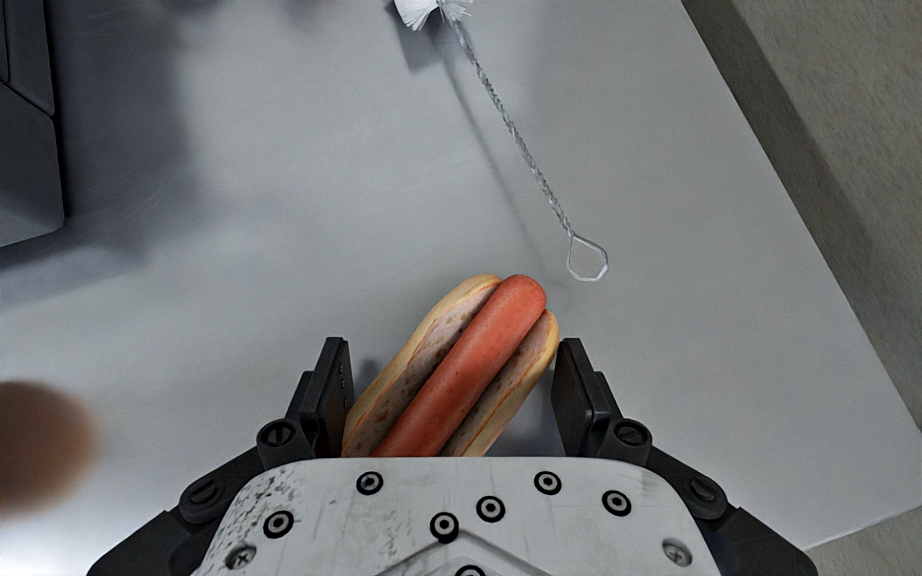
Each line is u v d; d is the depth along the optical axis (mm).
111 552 106
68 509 183
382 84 232
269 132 226
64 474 187
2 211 181
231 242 211
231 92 232
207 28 242
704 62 234
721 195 215
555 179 218
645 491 99
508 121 197
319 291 205
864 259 338
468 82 232
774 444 186
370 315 202
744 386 192
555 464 104
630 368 195
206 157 223
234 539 88
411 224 213
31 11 226
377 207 215
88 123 228
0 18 204
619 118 226
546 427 189
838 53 316
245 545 89
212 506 115
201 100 231
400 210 215
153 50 239
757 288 203
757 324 199
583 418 139
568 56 235
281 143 224
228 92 232
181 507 114
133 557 106
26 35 217
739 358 195
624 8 243
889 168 304
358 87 232
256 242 211
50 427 191
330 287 205
